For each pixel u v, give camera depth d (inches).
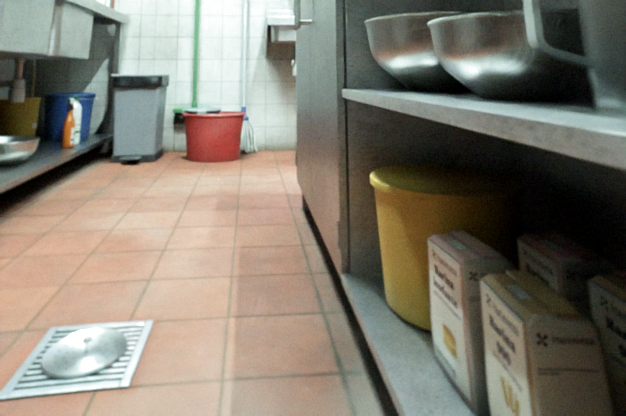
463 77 22.34
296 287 44.83
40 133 115.30
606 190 29.53
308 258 51.72
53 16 85.64
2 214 68.97
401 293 29.93
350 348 35.09
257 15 130.50
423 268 28.88
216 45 128.32
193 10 129.25
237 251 53.77
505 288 20.21
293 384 31.26
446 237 26.22
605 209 29.63
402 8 40.28
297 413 28.76
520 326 18.19
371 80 39.12
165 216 67.00
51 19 82.31
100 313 40.43
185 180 89.43
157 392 30.68
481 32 20.46
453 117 17.61
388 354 26.40
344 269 37.13
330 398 30.01
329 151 42.45
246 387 30.99
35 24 76.33
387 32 31.17
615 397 20.56
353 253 36.95
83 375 32.20
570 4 32.72
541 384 17.51
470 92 30.81
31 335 37.50
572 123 11.69
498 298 19.91
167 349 35.15
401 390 23.58
